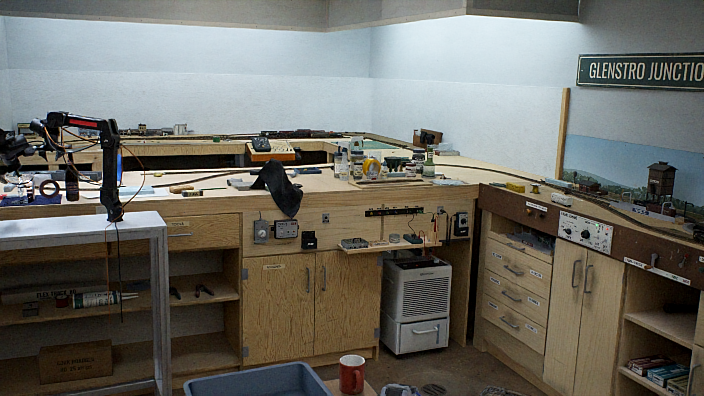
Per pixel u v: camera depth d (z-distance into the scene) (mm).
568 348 3192
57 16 4813
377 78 6533
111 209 2825
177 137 5786
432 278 3774
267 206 3348
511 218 3550
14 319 3006
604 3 3660
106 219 2885
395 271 3733
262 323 3448
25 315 3034
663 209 2976
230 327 3676
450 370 3705
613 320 2902
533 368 3490
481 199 3817
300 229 3445
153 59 5925
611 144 3651
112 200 2814
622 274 2839
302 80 6488
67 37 5618
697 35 3113
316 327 3579
